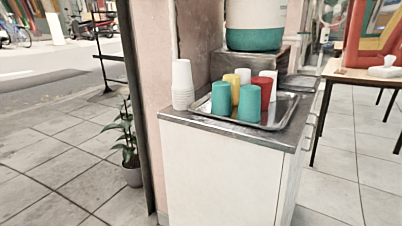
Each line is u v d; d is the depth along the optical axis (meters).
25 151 2.035
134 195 1.509
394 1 4.998
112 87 3.688
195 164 0.771
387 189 1.528
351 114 2.545
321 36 3.177
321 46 3.236
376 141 2.037
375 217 1.336
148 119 1.044
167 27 0.813
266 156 0.617
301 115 0.718
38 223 1.350
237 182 0.703
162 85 0.925
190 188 0.828
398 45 1.636
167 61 0.868
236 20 0.918
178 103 0.772
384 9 5.080
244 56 0.923
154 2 0.805
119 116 1.445
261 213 0.697
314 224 1.277
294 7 3.072
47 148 2.064
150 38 0.870
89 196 1.513
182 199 0.875
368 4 2.313
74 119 2.610
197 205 0.841
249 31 0.905
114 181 1.639
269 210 0.677
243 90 0.650
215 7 1.021
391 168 1.714
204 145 0.720
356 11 1.425
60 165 1.829
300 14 3.065
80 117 2.661
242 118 0.676
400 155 1.860
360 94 3.106
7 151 2.055
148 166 1.261
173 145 0.795
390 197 1.472
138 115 1.119
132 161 1.585
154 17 0.827
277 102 0.813
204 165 0.751
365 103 2.819
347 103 2.833
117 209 1.406
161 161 1.103
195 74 0.975
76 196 1.517
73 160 1.886
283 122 0.636
